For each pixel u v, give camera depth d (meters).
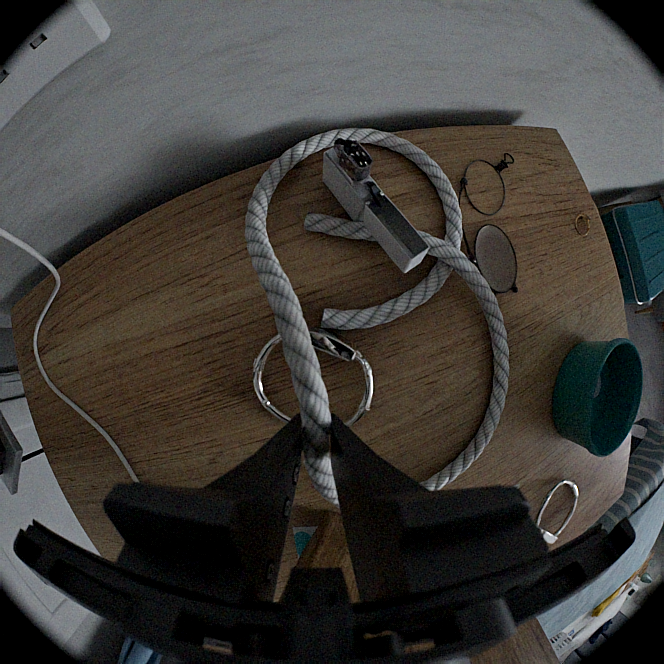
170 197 0.206
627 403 0.154
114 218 0.191
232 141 0.171
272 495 0.069
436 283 0.170
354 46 0.111
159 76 0.089
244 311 0.177
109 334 0.172
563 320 0.186
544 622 0.527
